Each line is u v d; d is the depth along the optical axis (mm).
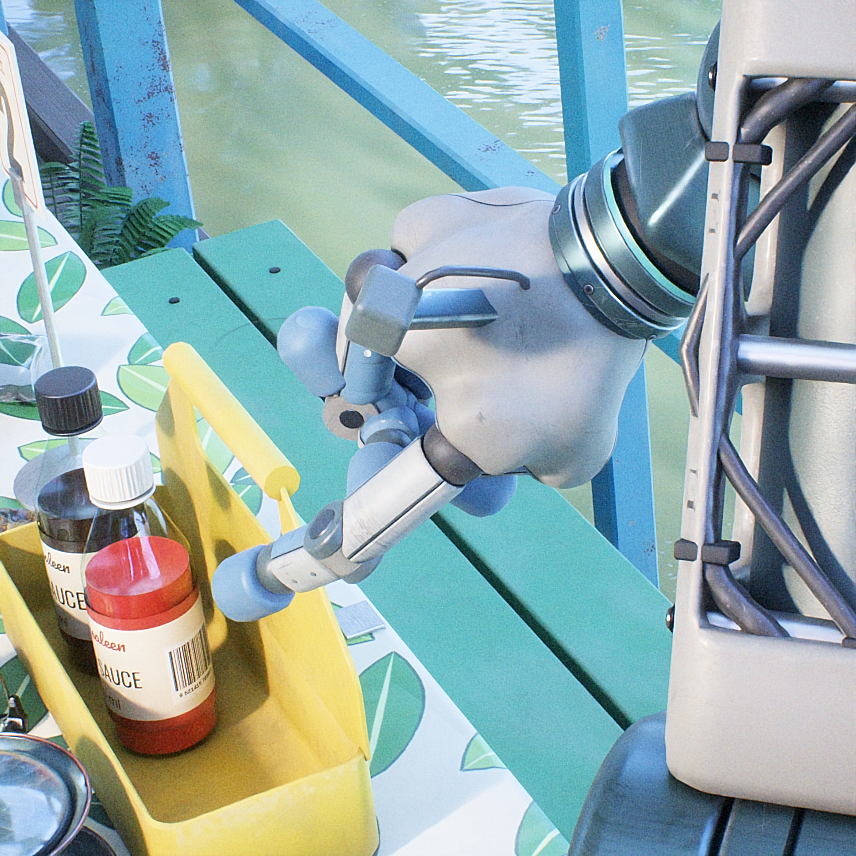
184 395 1101
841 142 494
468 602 1704
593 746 1554
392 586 1730
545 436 812
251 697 1121
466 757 1075
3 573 1137
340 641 982
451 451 815
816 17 490
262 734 1097
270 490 995
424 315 770
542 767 1541
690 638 508
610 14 1826
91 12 2735
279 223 2253
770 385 522
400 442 857
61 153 3460
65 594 1124
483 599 1705
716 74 510
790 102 497
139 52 2773
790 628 506
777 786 504
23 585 1183
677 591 514
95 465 1026
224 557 1121
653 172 776
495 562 1743
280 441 1918
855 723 494
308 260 2182
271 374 2011
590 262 795
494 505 888
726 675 503
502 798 1049
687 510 510
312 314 855
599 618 1672
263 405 1969
